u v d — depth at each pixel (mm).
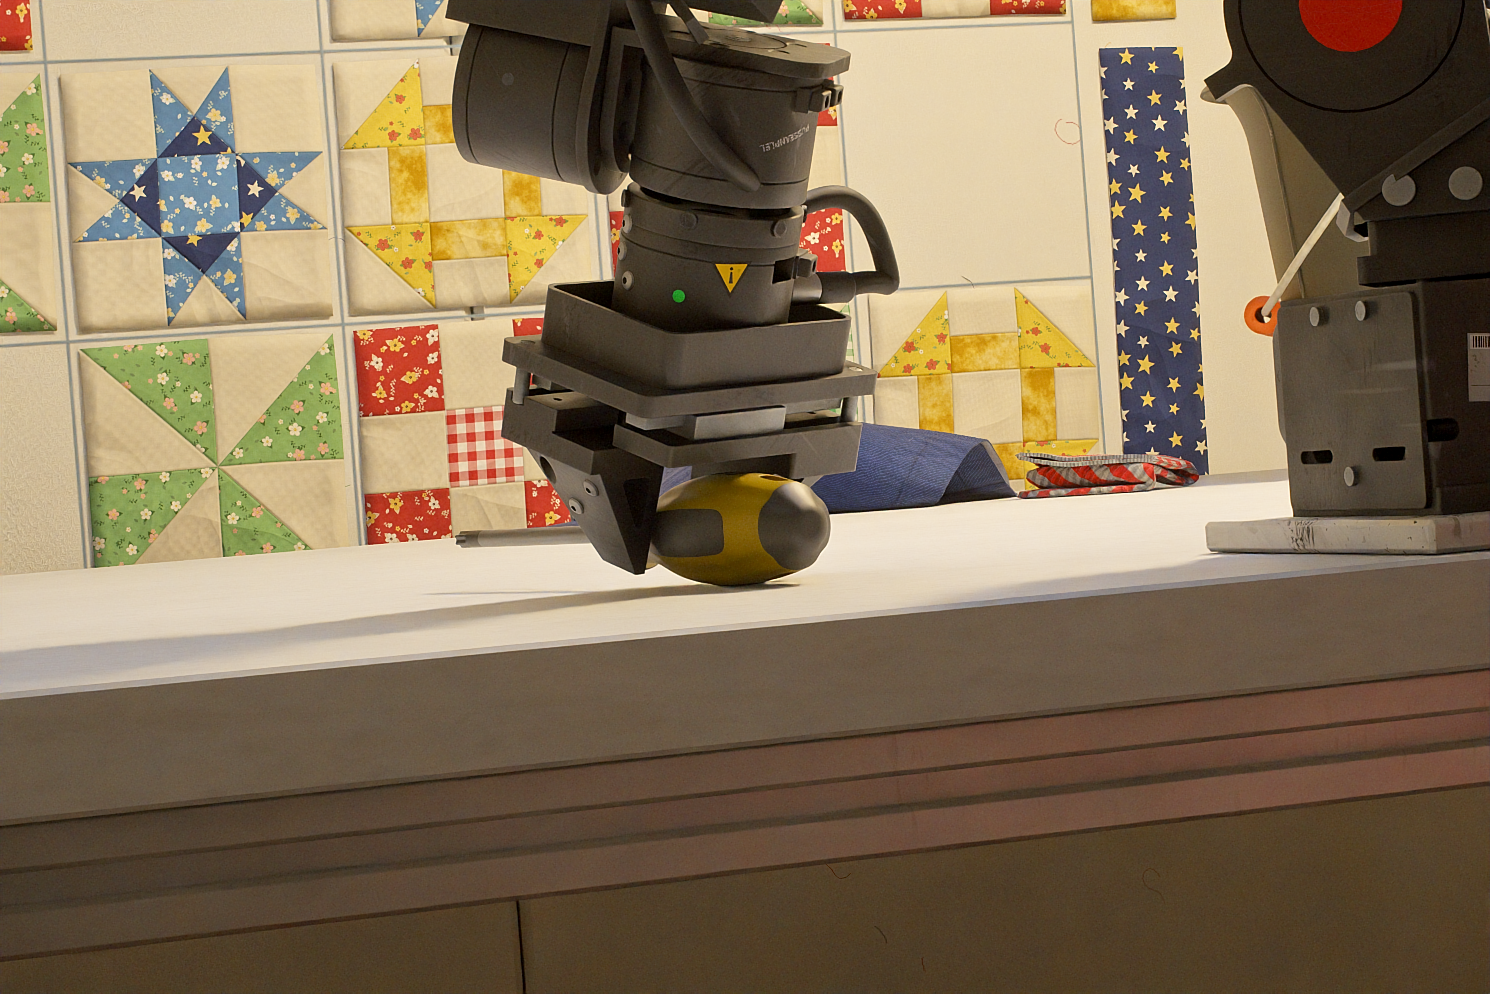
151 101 2285
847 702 908
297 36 2317
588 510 1143
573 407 1132
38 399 2263
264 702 859
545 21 1114
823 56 1112
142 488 2281
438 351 2342
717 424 1118
